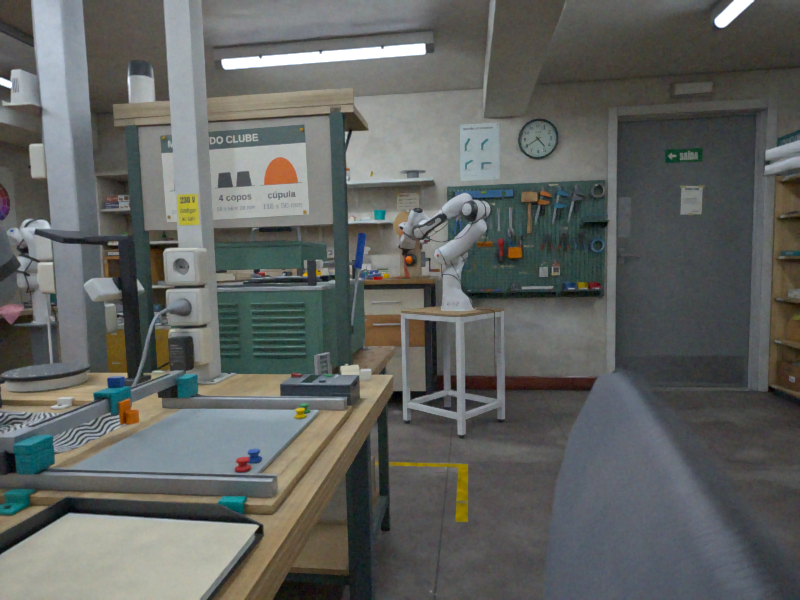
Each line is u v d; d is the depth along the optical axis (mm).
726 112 3871
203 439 785
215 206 1435
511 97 3549
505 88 3360
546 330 4125
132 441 784
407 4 2689
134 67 1466
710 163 3968
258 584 468
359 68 3561
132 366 1173
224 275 3903
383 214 4058
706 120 3946
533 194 3966
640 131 4012
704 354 4091
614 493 161
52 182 1378
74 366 1242
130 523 538
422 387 3614
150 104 1429
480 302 4173
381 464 2018
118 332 4198
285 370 1477
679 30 3083
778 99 3774
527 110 4002
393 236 4217
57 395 1110
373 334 3626
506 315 4155
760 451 2762
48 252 1395
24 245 3717
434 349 4167
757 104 3782
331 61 3425
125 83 3738
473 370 4227
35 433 659
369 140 4175
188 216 1227
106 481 623
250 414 910
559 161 4004
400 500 2300
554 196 4009
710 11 2850
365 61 3439
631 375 241
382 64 3499
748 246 3984
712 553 100
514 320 4151
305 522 601
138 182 1453
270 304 1461
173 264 1196
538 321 4127
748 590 89
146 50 3179
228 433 810
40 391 1149
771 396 3808
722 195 3976
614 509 154
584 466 209
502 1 2223
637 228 4075
